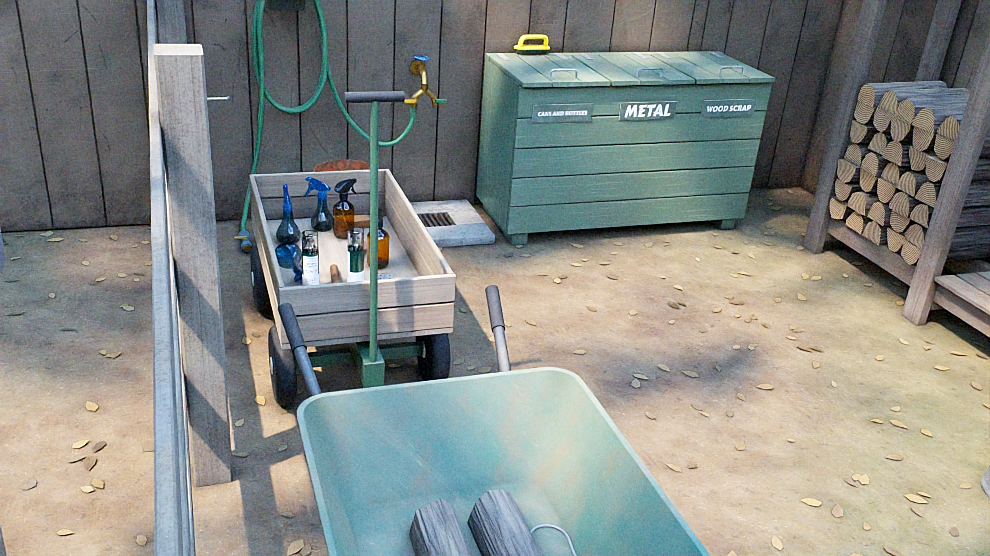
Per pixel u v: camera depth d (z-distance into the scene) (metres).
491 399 2.053
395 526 1.946
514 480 2.094
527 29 4.113
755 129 4.152
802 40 4.577
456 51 4.057
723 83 3.998
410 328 2.747
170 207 2.153
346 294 2.630
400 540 1.911
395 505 2.004
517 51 4.144
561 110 3.810
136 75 3.700
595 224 4.114
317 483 1.689
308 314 2.634
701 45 4.420
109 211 3.904
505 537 1.832
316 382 2.196
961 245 3.654
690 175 4.154
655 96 3.921
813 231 4.183
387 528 1.939
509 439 2.078
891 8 4.258
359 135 4.090
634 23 4.260
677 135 4.040
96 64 3.638
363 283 2.633
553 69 3.752
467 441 2.047
